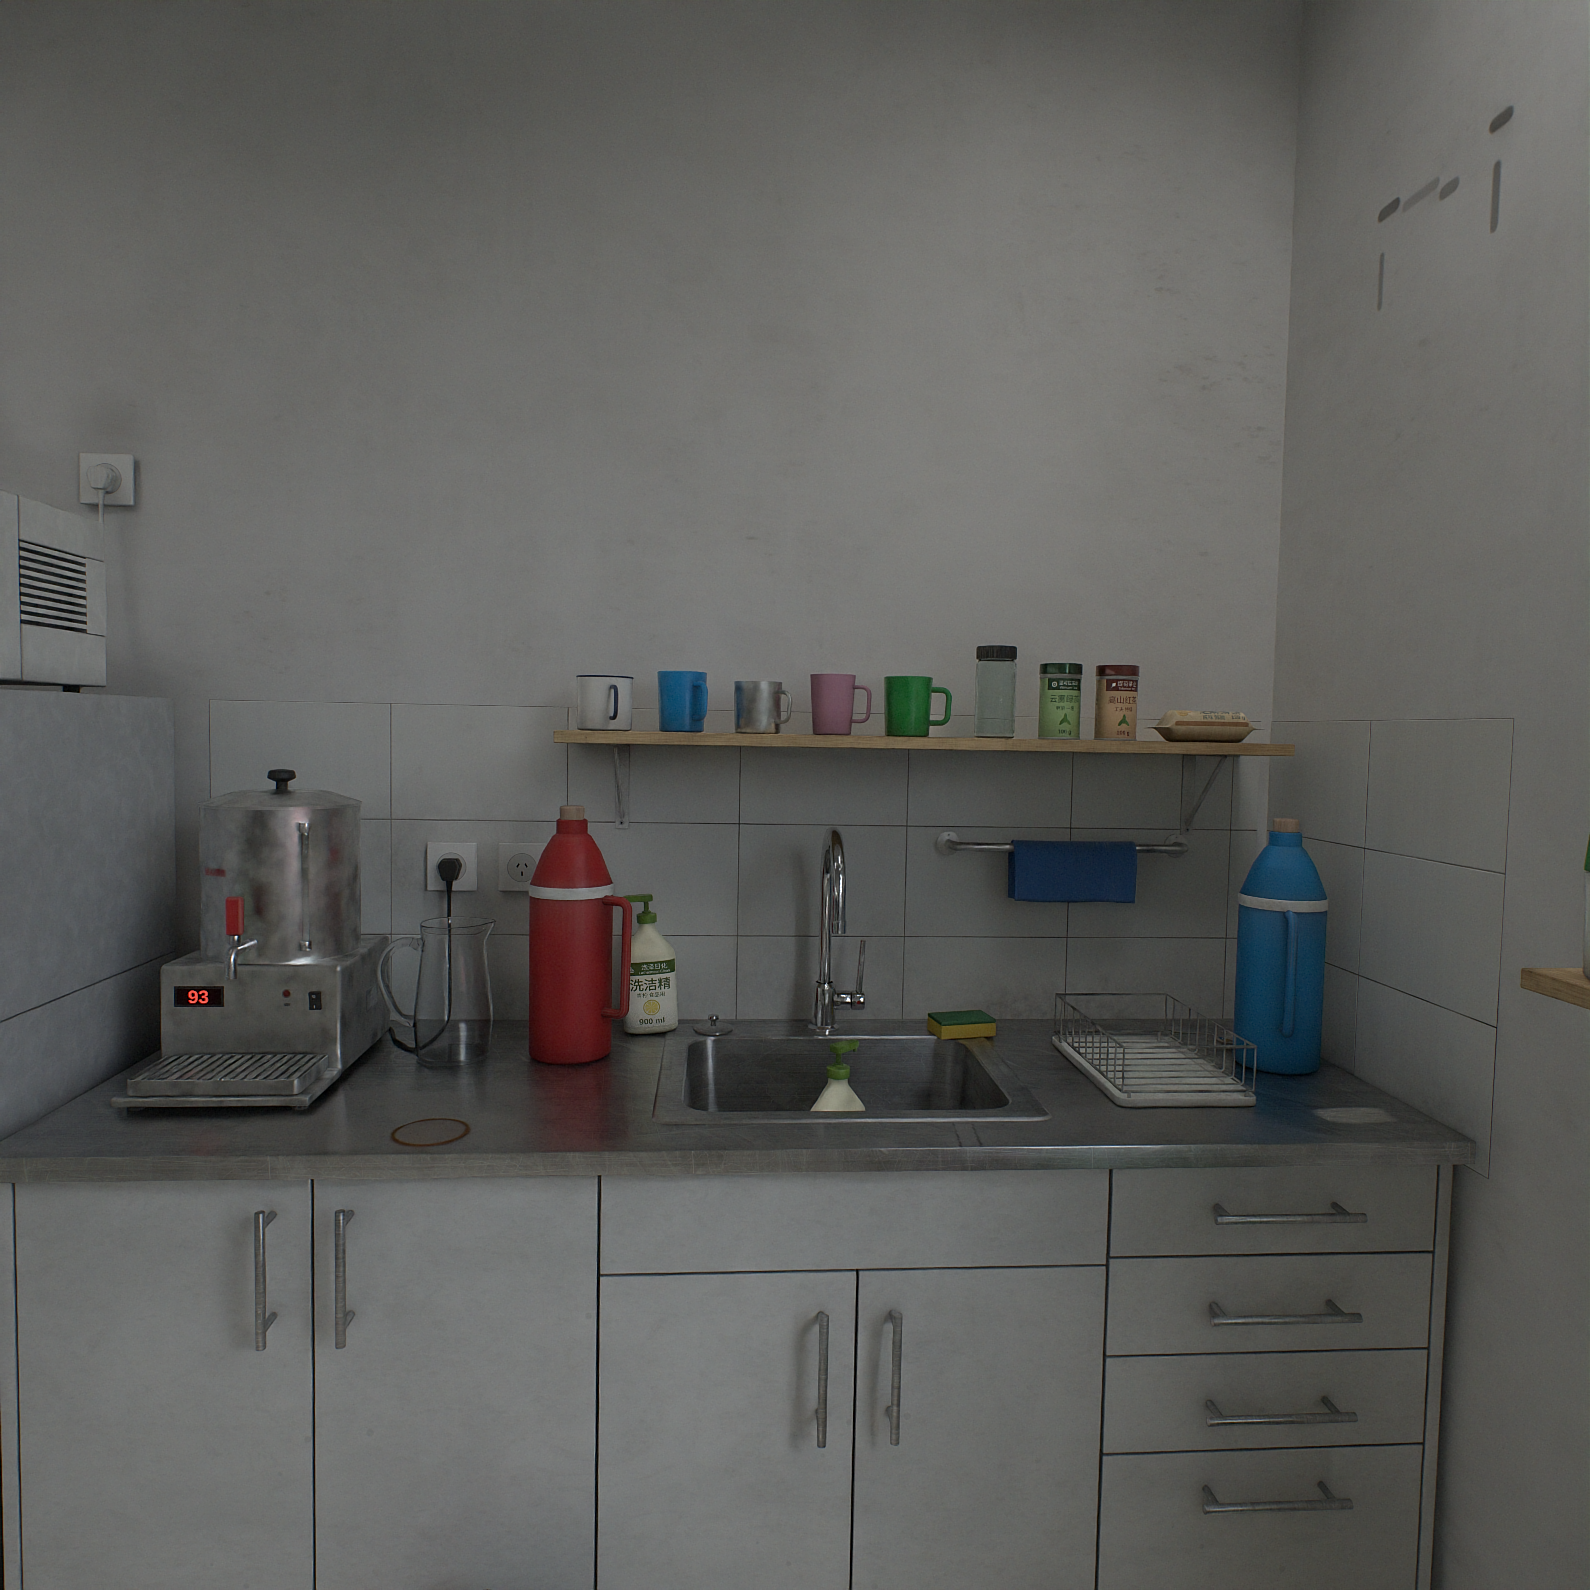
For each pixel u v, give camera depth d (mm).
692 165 1828
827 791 1904
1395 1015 1591
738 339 1850
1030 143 1870
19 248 1753
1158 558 1928
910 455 1884
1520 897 1349
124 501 1776
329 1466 1341
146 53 1752
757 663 1883
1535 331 1339
